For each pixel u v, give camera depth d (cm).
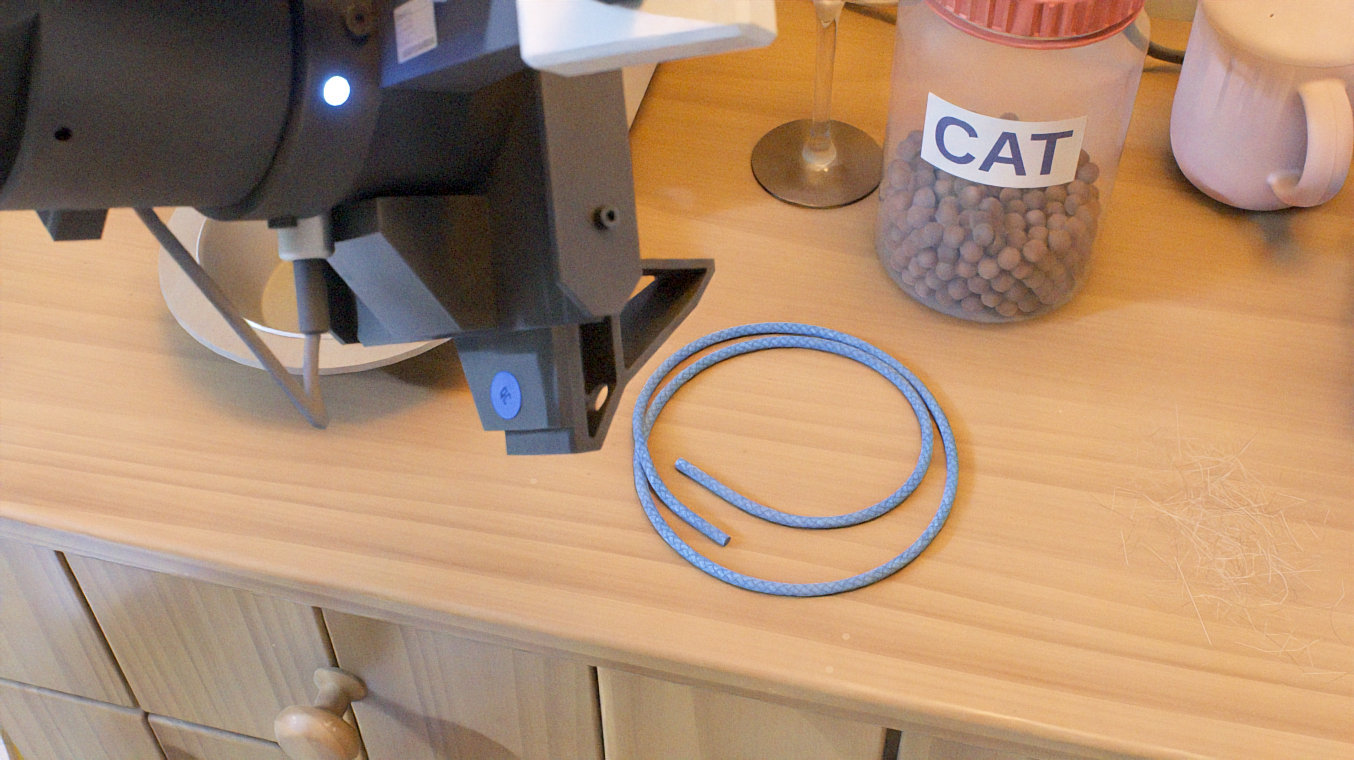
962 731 53.5
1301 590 55.9
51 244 68.0
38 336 64.5
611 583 56.4
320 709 61.7
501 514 58.4
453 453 60.3
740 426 61.0
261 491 59.2
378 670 62.8
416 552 57.4
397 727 66.0
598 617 55.5
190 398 62.2
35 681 71.5
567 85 30.7
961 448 60.2
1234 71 63.2
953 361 63.1
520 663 59.8
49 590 64.8
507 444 36.3
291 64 28.5
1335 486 58.9
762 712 58.1
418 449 60.5
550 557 57.2
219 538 57.8
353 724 67.0
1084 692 53.4
